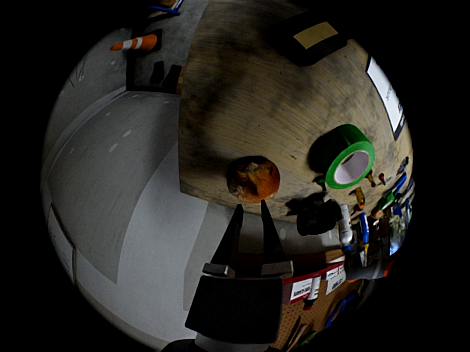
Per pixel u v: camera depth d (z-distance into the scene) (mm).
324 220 201
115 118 466
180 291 201
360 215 299
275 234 103
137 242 241
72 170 207
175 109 649
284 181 238
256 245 344
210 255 292
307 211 233
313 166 187
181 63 631
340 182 144
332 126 118
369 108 57
